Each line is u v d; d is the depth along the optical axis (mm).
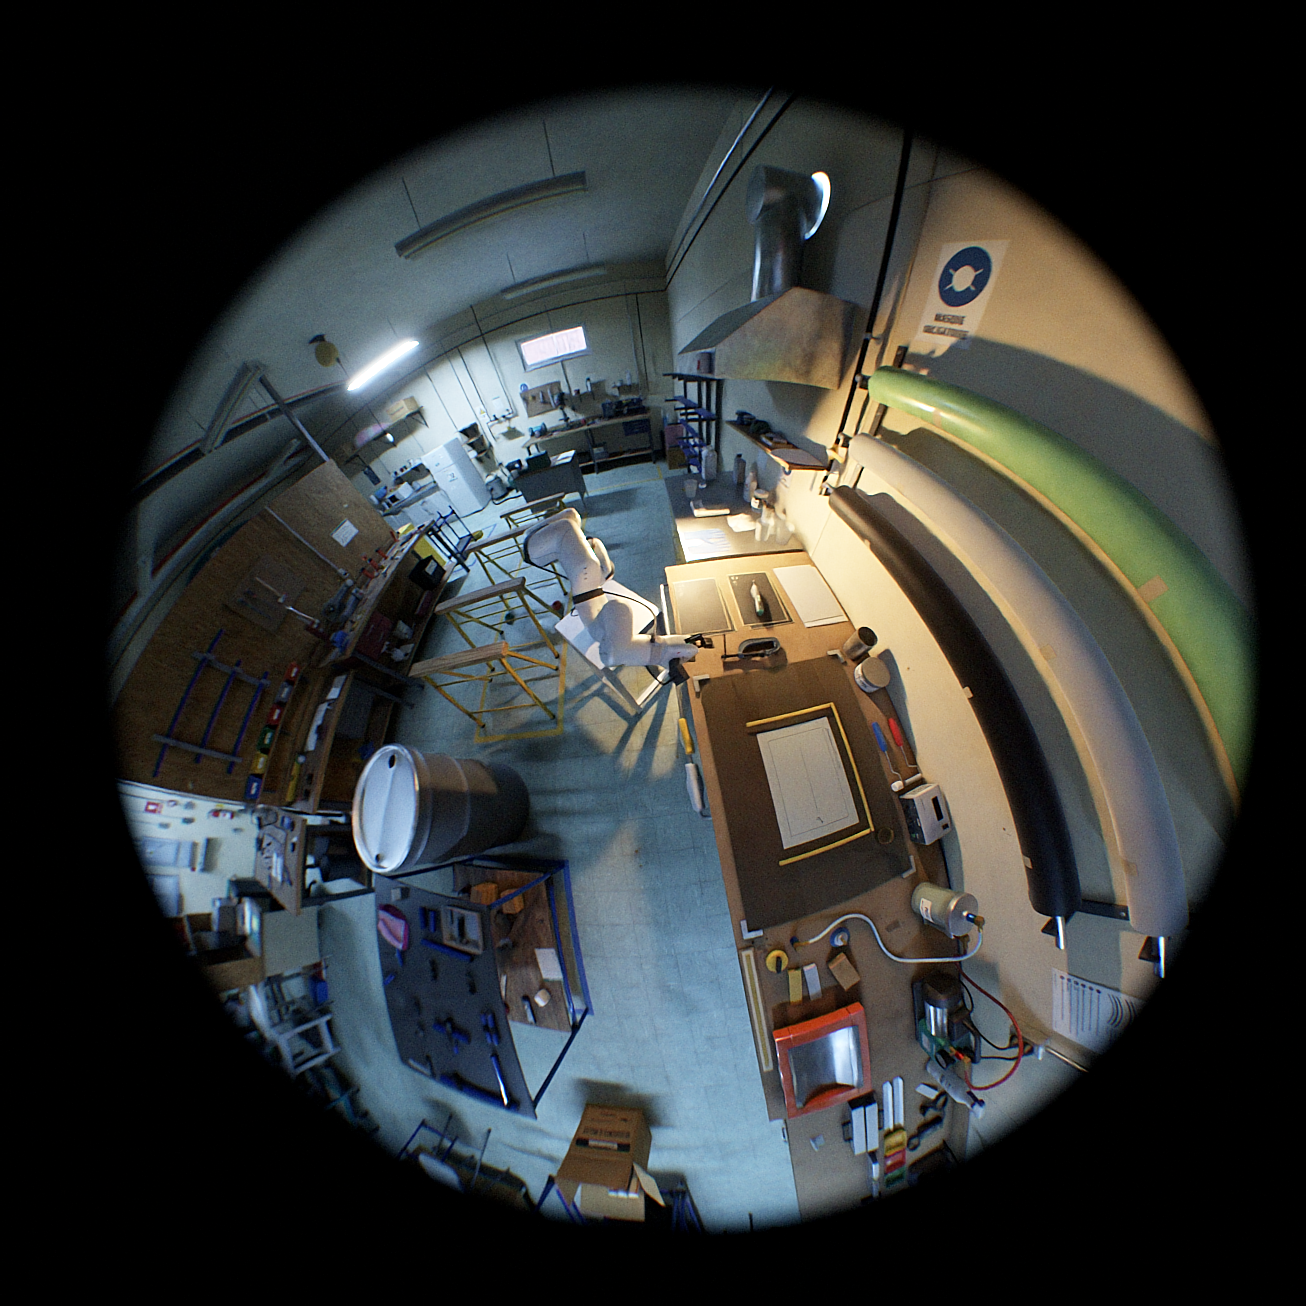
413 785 706
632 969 885
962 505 303
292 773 675
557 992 676
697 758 1527
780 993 346
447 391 2102
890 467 430
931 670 565
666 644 570
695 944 964
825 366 497
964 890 359
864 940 390
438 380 1891
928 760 581
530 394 2669
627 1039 615
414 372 1598
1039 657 258
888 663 746
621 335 2218
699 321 1314
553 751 1582
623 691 1299
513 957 761
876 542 556
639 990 810
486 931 527
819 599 967
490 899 890
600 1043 586
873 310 259
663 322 2125
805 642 874
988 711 312
